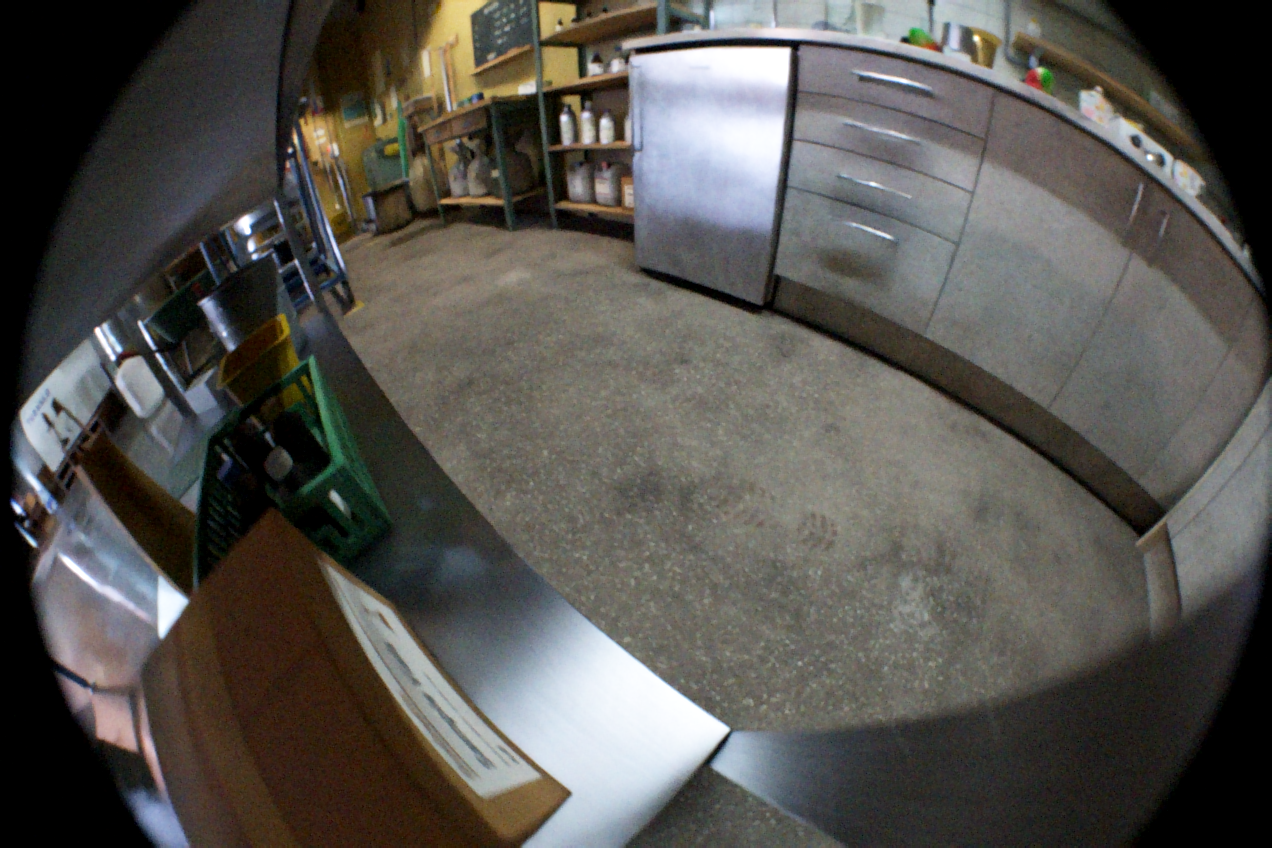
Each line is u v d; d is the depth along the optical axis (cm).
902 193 64.2
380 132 311.7
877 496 68.8
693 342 106.0
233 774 6.2
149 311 121.9
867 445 78.3
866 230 76.5
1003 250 56.1
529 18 124.3
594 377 95.4
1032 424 75.0
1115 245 30.9
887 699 42.2
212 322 49.9
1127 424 44.8
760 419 84.3
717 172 92.9
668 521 67.0
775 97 67.2
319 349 74.9
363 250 231.9
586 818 21.1
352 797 8.4
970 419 84.3
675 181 103.3
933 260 71.5
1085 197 31.7
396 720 13.6
